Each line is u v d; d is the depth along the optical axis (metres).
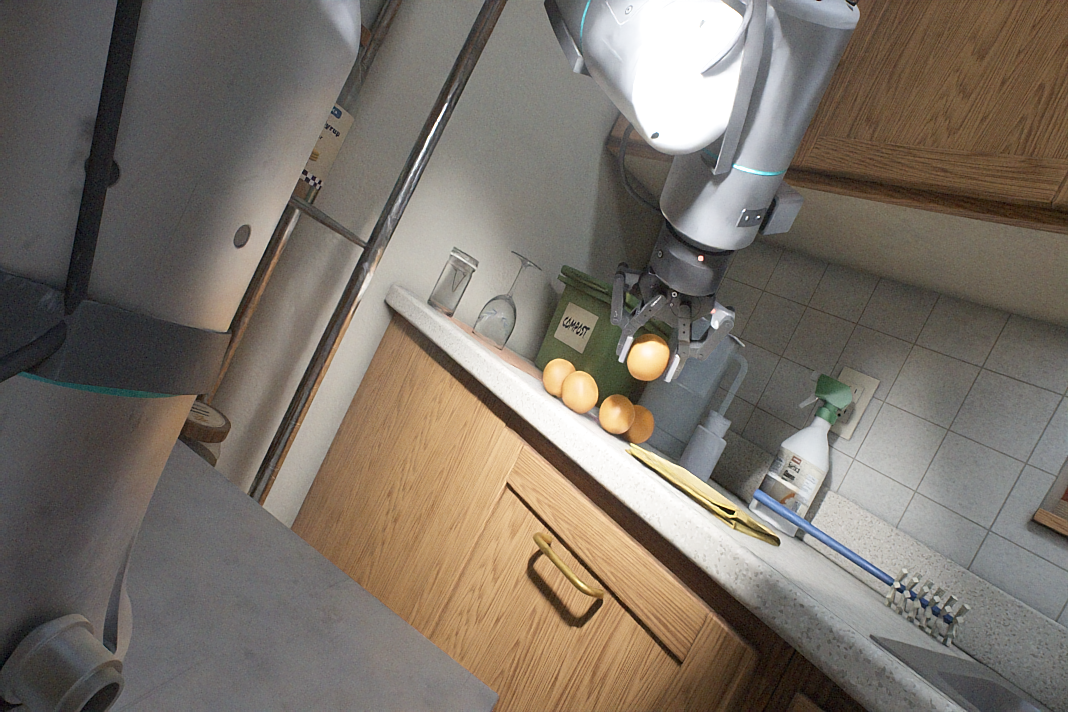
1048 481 0.875
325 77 0.210
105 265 0.174
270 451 0.728
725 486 1.206
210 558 0.350
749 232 0.539
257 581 0.356
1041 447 0.893
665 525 0.586
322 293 1.093
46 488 0.186
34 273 0.165
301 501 1.203
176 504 0.379
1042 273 0.821
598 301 1.221
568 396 0.797
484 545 0.785
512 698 0.675
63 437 0.184
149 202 0.176
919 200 0.834
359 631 0.368
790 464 0.998
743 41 0.417
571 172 1.326
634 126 0.455
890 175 0.853
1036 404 0.913
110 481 0.204
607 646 0.613
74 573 0.207
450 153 1.148
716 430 1.000
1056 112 0.742
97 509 0.205
